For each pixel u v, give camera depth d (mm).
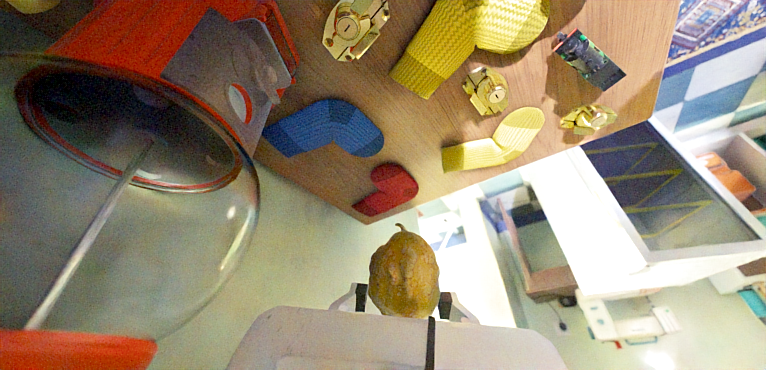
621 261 1057
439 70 266
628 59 286
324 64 266
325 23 234
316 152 366
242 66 187
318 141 332
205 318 266
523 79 297
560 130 366
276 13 217
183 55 152
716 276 1560
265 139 340
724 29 1158
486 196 2135
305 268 397
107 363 99
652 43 274
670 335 1642
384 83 288
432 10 227
